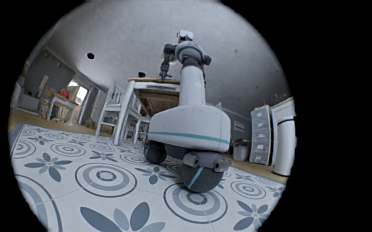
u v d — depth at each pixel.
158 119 0.326
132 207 0.107
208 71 1.682
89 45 1.048
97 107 3.596
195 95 0.326
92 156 0.295
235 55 0.669
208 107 0.181
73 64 1.597
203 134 0.173
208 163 0.151
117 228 0.051
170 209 0.114
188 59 0.386
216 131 0.163
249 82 1.019
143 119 1.343
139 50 1.550
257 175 0.161
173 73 2.301
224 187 0.177
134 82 0.808
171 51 0.474
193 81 0.337
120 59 1.900
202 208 0.105
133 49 1.514
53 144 0.189
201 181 0.144
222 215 0.061
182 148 0.277
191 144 0.188
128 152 0.586
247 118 2.793
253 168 0.310
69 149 0.245
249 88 1.203
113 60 1.920
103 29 0.676
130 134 3.866
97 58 1.700
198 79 0.335
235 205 0.070
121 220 0.069
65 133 0.467
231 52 0.677
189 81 0.347
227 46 0.604
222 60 1.066
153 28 0.833
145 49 1.505
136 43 1.304
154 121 0.353
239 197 0.090
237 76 1.198
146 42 1.266
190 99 0.332
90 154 0.307
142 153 0.667
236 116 3.026
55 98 0.685
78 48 0.969
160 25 0.733
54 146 0.182
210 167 0.142
